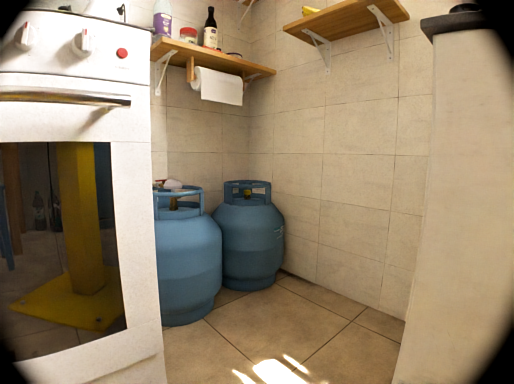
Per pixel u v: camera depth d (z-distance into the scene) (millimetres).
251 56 1372
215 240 895
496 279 389
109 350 449
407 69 807
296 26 889
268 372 676
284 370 683
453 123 428
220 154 1327
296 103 1176
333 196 1075
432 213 470
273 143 1309
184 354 735
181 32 1007
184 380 639
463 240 431
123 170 437
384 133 893
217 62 1065
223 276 1145
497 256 388
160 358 538
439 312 467
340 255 1074
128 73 425
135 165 449
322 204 1120
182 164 1193
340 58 988
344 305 1005
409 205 851
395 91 847
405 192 858
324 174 1099
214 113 1274
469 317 424
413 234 847
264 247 1062
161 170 1129
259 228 1042
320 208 1130
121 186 438
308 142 1146
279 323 896
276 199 1328
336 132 1038
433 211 468
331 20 831
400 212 876
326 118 1066
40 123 345
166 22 949
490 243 397
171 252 789
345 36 948
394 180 883
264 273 1083
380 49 865
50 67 346
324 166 1095
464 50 395
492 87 371
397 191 878
